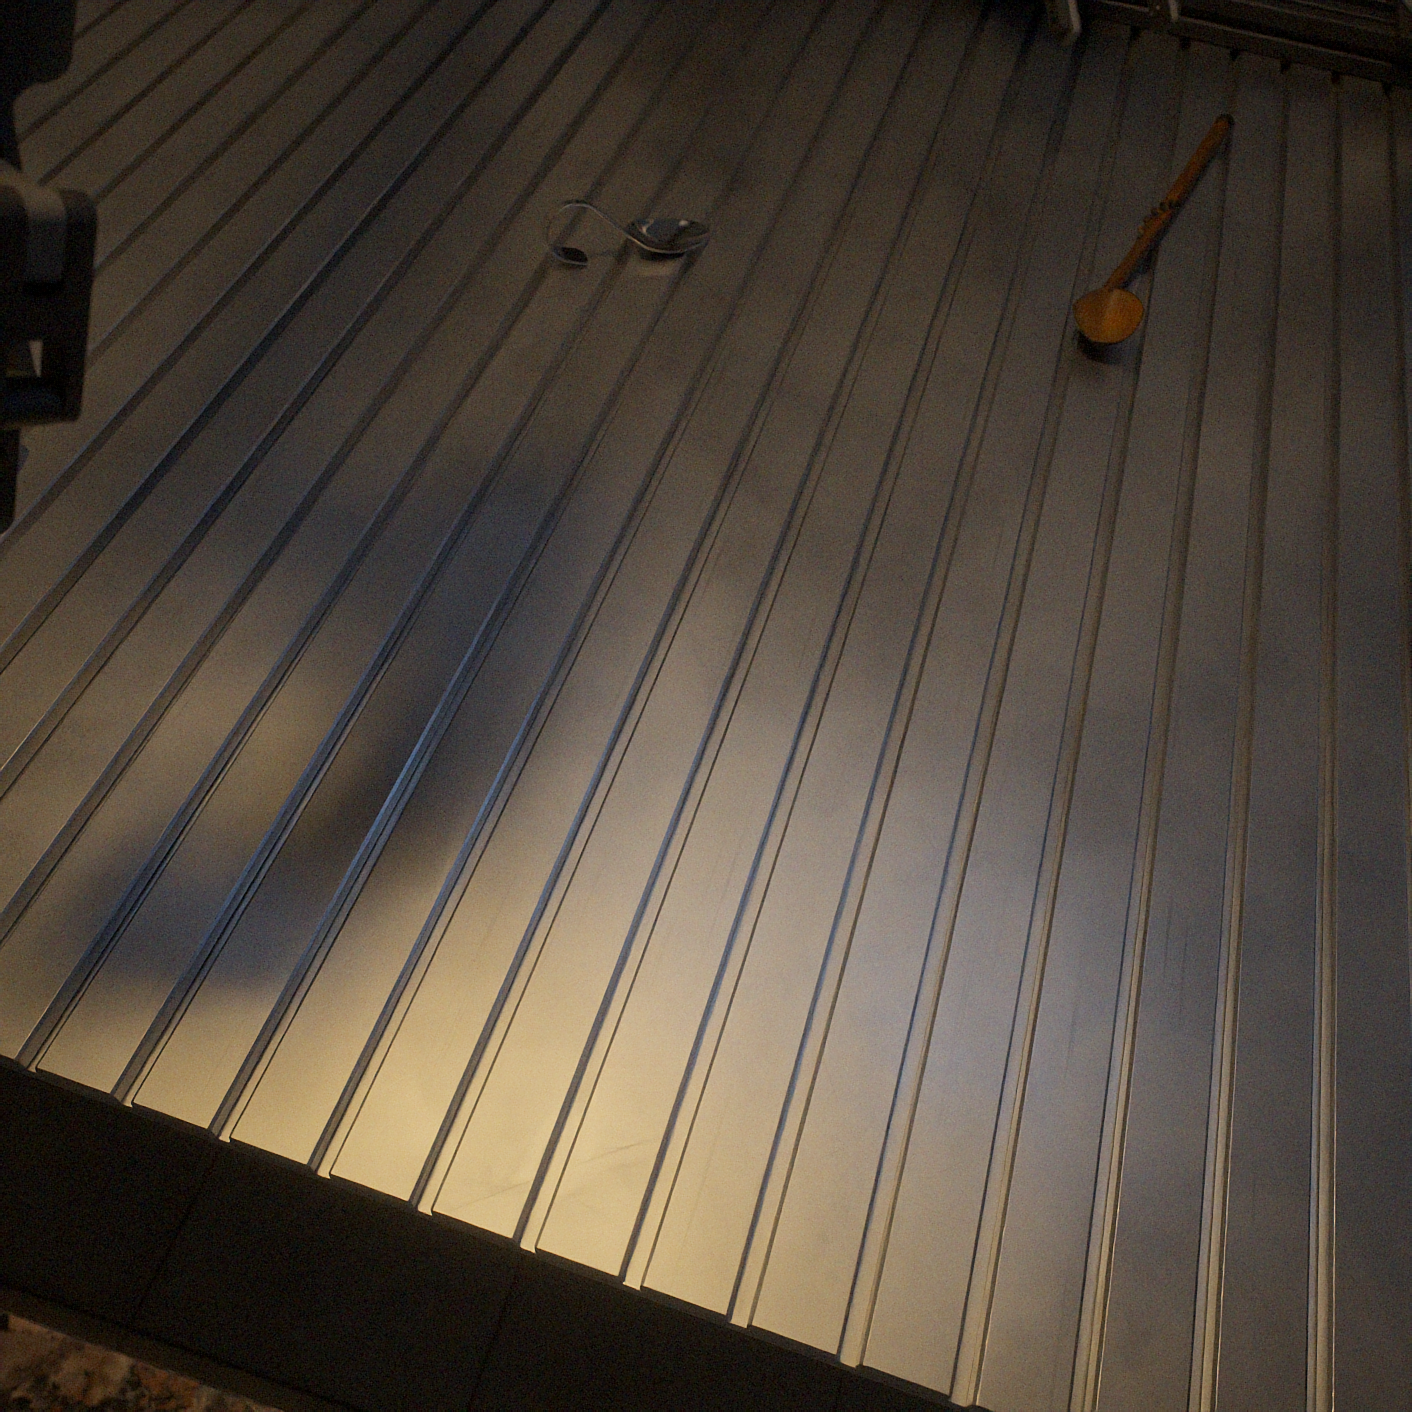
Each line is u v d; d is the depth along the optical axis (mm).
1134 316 826
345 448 733
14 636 631
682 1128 524
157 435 718
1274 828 620
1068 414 789
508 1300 1168
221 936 558
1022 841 604
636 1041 532
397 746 609
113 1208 1189
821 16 1089
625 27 1029
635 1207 493
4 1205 1183
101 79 926
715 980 551
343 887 565
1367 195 965
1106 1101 534
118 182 865
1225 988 580
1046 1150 518
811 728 648
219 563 667
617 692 638
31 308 285
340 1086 512
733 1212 495
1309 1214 512
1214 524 742
